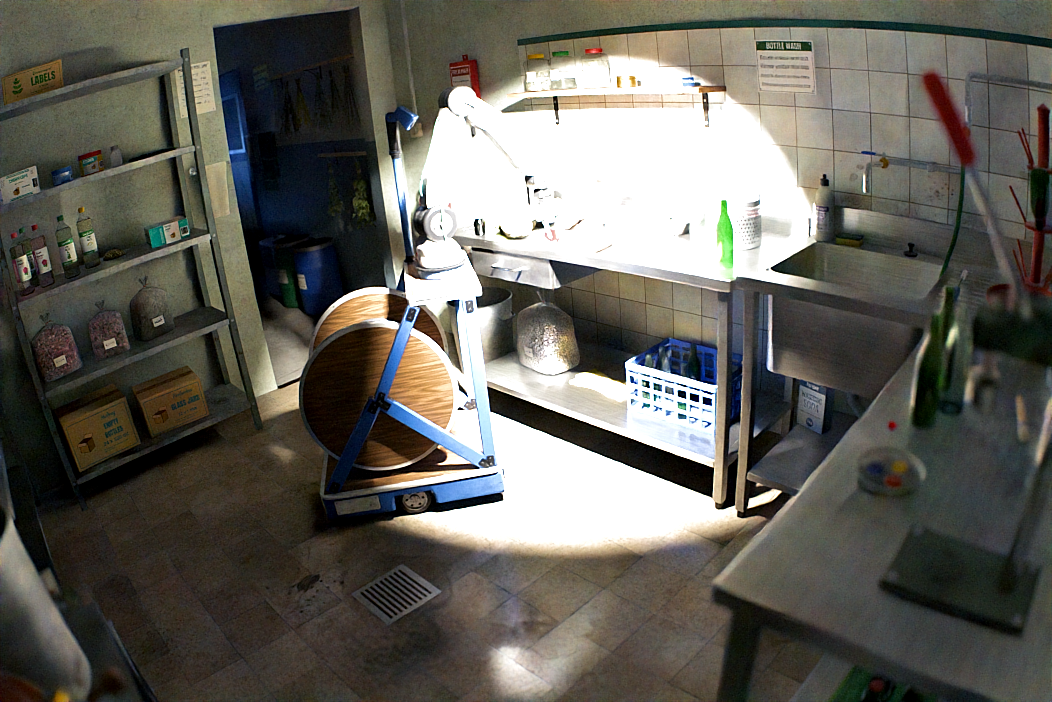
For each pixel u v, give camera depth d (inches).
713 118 100.05
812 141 89.61
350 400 95.40
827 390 92.40
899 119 78.51
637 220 112.93
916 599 30.72
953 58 69.11
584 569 87.53
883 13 73.85
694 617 76.77
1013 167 68.57
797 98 88.61
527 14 118.05
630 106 110.28
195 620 82.16
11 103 83.42
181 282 129.46
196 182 126.57
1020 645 25.58
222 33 212.77
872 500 39.18
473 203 148.16
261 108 206.72
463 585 86.95
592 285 131.55
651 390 104.43
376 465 99.88
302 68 170.16
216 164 125.62
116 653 42.38
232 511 106.55
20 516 89.75
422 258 95.37
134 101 112.33
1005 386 49.17
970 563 31.41
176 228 115.18
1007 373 51.16
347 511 99.10
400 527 99.85
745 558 36.51
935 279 78.81
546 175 99.33
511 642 76.74
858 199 87.69
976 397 27.35
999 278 71.73
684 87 92.66
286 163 205.28
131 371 125.35
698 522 93.47
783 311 80.34
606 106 113.78
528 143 130.04
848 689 49.03
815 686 55.10
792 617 31.74
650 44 102.59
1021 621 26.40
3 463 61.26
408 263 105.80
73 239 110.66
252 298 141.96
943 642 27.52
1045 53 58.91
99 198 112.59
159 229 113.06
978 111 69.48
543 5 114.64
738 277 79.46
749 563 36.07
